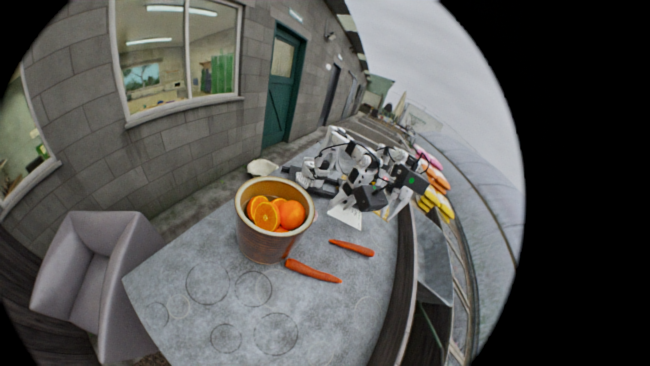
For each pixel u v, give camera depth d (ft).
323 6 3.477
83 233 1.684
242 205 1.185
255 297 1.000
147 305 0.830
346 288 1.042
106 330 0.796
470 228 3.813
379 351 0.555
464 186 5.788
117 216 1.866
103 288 1.130
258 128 6.514
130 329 1.157
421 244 3.037
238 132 5.726
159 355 1.940
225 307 0.929
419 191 0.604
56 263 1.099
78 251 1.615
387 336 0.609
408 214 1.408
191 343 0.707
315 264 1.210
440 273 1.852
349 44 7.925
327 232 1.460
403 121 29.036
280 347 0.739
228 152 5.964
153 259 1.108
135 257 1.709
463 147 8.605
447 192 7.774
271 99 6.535
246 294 1.012
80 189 2.208
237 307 0.937
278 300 0.990
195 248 1.242
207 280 1.059
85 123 1.711
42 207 1.358
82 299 1.290
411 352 1.450
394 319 0.679
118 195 3.227
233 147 6.020
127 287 0.883
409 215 1.371
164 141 3.628
